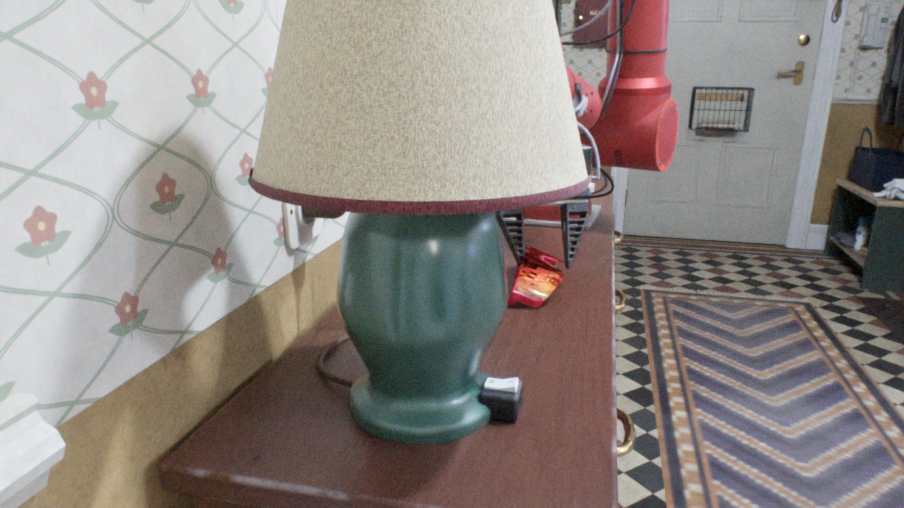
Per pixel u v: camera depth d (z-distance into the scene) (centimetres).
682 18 372.3
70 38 37.7
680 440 193.9
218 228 53.7
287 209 64.2
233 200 55.5
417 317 45.2
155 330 46.9
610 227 111.6
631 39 98.1
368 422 49.9
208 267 52.7
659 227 410.0
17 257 35.3
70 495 40.4
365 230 46.0
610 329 69.7
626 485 174.1
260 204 60.0
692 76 380.5
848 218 369.6
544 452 48.0
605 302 77.4
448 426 49.0
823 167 378.7
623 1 95.6
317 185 38.5
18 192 35.1
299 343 65.8
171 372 49.2
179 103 47.6
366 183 37.4
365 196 37.4
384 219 45.4
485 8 37.7
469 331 46.7
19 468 33.7
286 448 48.2
